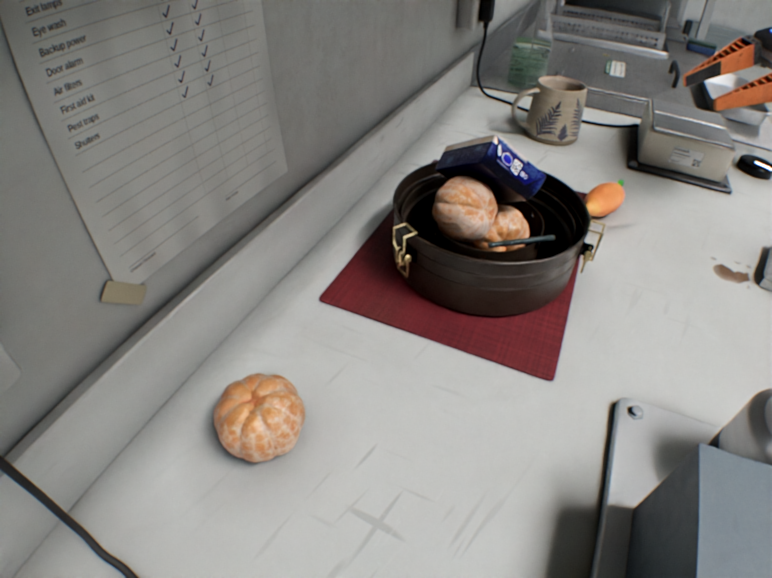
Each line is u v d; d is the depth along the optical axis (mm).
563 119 733
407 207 526
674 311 467
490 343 430
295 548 294
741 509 207
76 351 299
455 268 423
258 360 414
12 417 262
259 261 446
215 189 382
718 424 363
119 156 287
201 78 330
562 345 431
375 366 410
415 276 466
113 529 296
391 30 598
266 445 308
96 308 306
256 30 367
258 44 375
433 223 484
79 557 279
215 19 323
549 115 736
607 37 1309
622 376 404
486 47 1024
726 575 184
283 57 413
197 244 384
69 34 229
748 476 221
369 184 640
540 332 441
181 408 374
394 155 695
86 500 310
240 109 381
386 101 653
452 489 327
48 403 286
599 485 327
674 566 211
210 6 314
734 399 382
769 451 249
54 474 283
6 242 234
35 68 218
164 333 353
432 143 763
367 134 611
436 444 354
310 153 507
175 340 367
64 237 268
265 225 447
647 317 460
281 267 487
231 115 373
